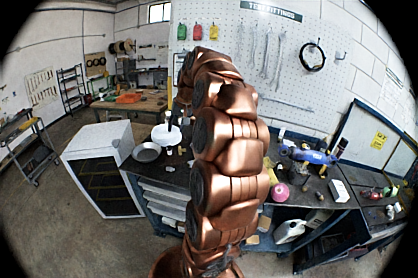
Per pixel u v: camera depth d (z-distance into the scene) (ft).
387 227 1.020
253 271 2.884
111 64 15.140
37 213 2.861
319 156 2.006
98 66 13.063
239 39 2.146
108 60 14.327
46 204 3.375
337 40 1.520
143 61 15.094
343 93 2.168
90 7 7.294
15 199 2.631
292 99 2.652
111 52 13.490
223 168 0.526
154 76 13.916
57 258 2.023
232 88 0.583
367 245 1.953
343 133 2.462
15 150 4.584
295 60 2.164
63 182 4.540
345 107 2.319
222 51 2.466
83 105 11.710
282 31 1.900
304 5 1.399
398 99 1.247
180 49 2.595
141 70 13.870
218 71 0.648
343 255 2.091
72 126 8.893
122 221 3.872
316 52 1.895
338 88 2.113
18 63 3.227
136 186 2.241
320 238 2.673
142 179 1.965
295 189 1.794
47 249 2.050
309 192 1.735
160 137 2.363
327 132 2.842
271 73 2.480
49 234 2.514
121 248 3.131
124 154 2.959
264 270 2.869
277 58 2.264
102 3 8.341
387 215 1.075
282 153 2.238
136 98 4.869
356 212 1.528
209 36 2.228
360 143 2.385
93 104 4.805
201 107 0.640
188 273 0.843
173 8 2.081
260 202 0.616
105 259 2.703
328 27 1.444
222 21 2.083
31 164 3.729
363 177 2.208
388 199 1.422
